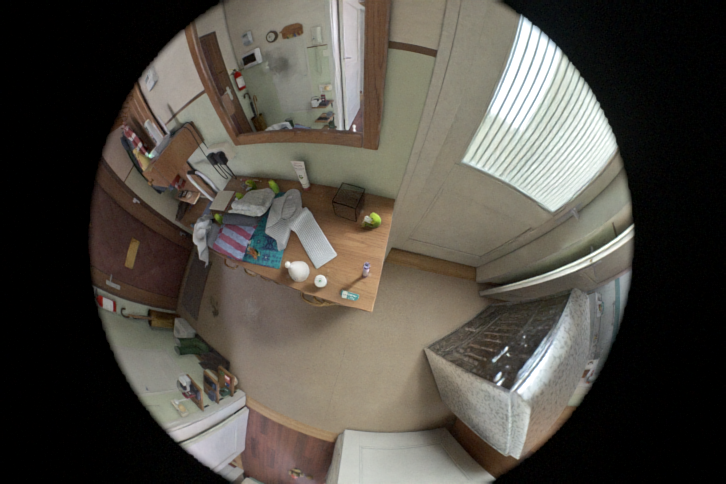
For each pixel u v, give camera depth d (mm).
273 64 172
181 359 553
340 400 832
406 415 756
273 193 531
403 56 155
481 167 446
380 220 467
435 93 203
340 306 1138
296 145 412
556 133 163
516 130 261
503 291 860
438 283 1202
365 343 1030
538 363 204
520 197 448
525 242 675
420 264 1263
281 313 1099
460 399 499
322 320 1093
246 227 449
